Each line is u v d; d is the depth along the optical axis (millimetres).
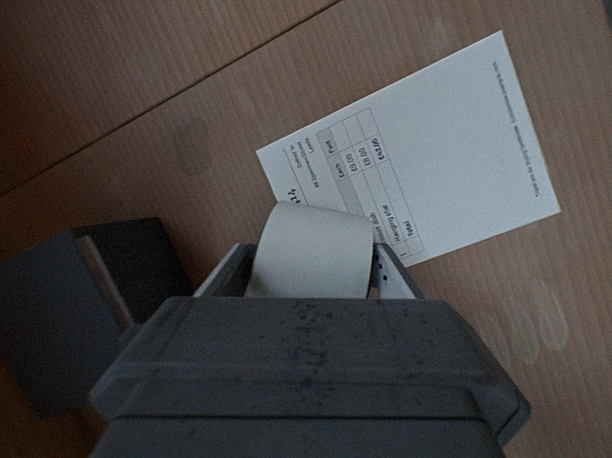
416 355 53
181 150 200
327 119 181
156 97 196
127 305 152
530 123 166
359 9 168
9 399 216
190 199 205
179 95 193
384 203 186
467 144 172
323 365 51
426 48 167
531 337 187
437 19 163
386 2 166
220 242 208
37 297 148
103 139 207
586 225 171
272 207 197
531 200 173
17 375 159
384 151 180
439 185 179
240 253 122
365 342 56
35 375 157
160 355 54
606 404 188
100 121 205
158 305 174
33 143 216
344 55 174
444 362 51
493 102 166
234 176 197
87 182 215
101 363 149
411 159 178
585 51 156
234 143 193
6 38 204
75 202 220
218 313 65
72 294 144
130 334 74
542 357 189
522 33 159
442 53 166
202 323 62
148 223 195
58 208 223
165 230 213
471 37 162
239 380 51
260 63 182
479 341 63
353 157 183
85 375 152
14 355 157
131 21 189
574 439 195
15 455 207
